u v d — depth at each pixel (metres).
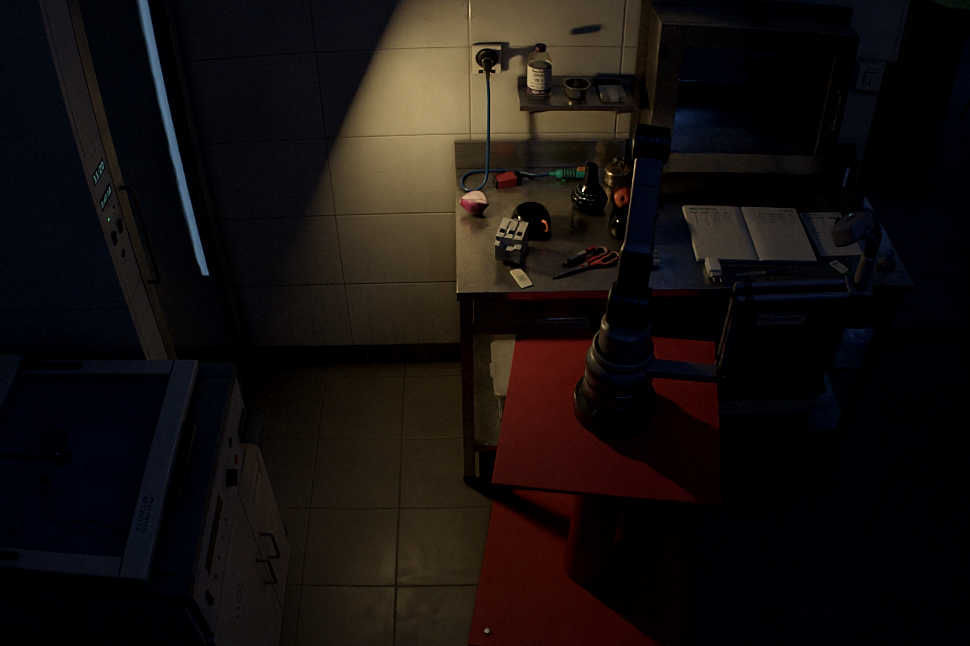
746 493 2.895
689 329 2.474
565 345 2.350
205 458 1.929
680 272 2.400
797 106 2.833
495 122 2.687
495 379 3.048
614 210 2.613
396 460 3.048
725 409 2.860
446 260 3.054
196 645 1.825
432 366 3.376
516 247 2.378
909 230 3.969
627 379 2.006
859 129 2.682
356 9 2.424
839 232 1.711
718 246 2.462
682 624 2.527
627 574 2.671
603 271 2.408
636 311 1.908
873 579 2.598
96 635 1.822
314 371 3.366
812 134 2.716
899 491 2.852
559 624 2.550
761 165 2.611
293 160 2.769
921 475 2.896
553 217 2.590
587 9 2.428
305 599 2.641
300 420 3.186
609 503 2.356
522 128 2.702
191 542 1.762
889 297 2.398
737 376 2.852
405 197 2.874
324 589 2.668
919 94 4.474
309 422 3.179
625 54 2.526
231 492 2.056
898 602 2.522
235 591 2.029
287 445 3.100
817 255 2.449
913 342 3.399
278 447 3.094
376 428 3.155
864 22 2.417
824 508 2.826
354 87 2.597
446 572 2.713
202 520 1.809
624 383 2.010
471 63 2.549
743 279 2.375
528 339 2.369
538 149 2.738
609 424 2.087
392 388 3.296
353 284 3.123
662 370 2.009
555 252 2.471
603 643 2.495
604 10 2.430
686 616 2.561
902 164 4.407
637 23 2.456
